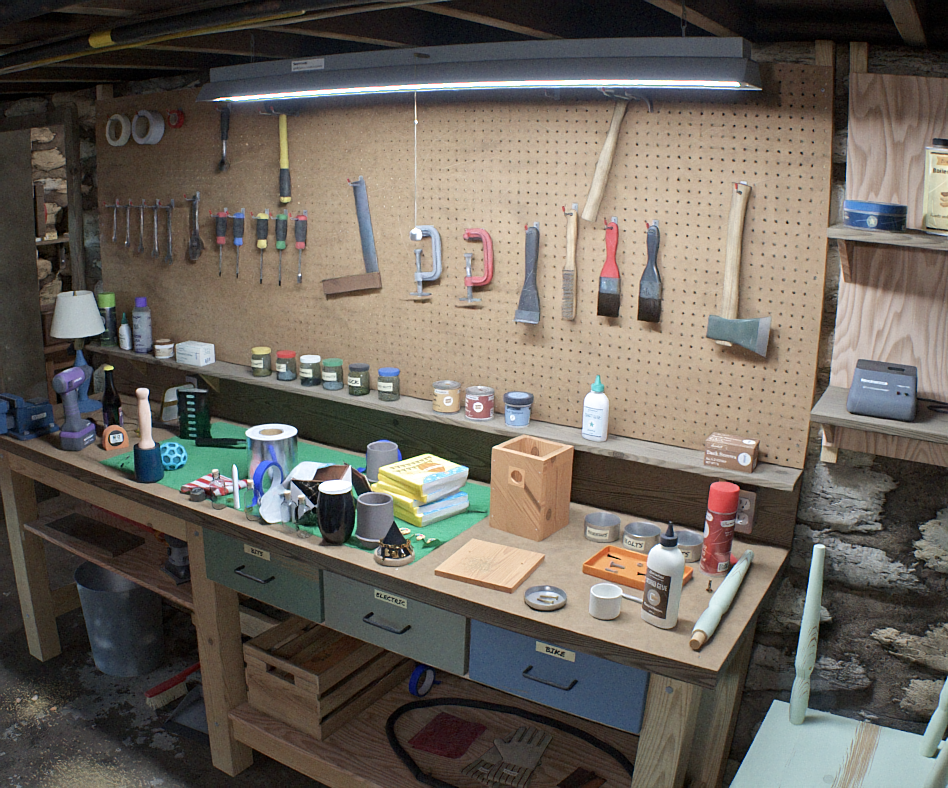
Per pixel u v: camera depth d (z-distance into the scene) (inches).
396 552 75.20
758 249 72.61
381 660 97.19
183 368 113.65
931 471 69.41
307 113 98.20
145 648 117.55
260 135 102.99
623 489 85.38
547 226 84.19
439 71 63.35
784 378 73.57
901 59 63.15
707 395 78.23
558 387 87.23
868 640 75.67
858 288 68.19
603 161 77.46
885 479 71.91
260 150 103.47
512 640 68.82
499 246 87.75
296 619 100.60
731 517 70.12
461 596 69.99
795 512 75.31
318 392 100.66
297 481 82.50
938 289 64.05
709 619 62.20
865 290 67.86
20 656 121.02
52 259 212.81
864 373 63.53
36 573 117.54
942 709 57.62
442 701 96.47
